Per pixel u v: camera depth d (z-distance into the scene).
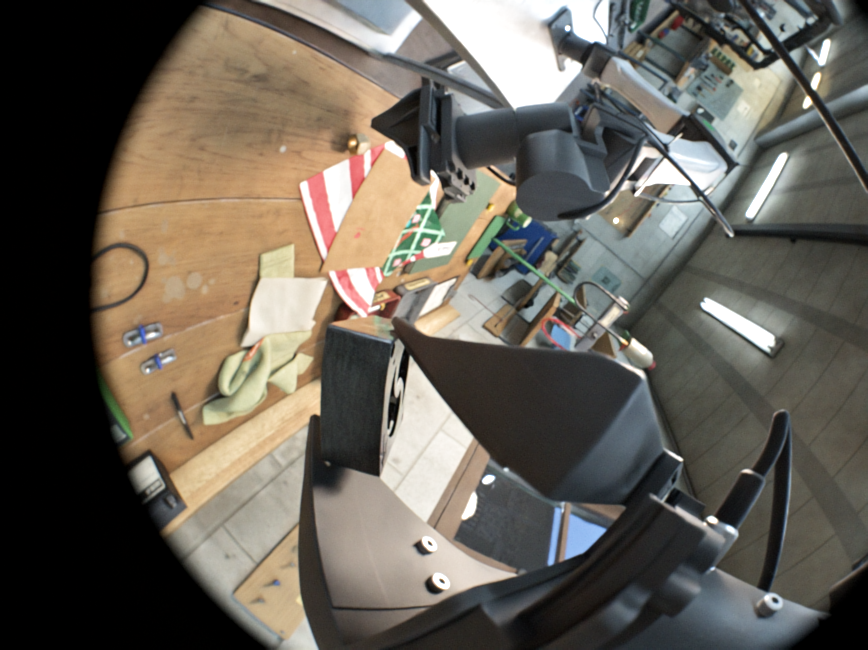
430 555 0.053
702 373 1.846
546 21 0.320
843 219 0.973
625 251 3.672
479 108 1.305
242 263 0.186
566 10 0.310
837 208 1.057
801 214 1.518
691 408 1.691
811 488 0.480
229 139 0.097
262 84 0.093
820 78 1.356
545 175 0.166
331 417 0.056
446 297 1.085
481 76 0.394
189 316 0.124
